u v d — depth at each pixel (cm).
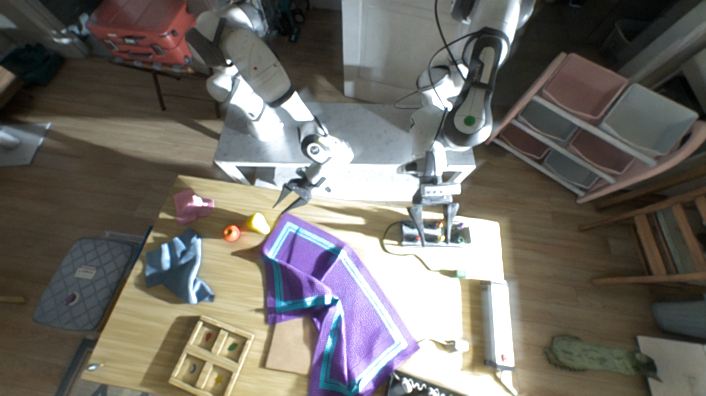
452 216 66.7
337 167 84.2
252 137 129.1
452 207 66.6
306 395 78.6
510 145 197.6
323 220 101.6
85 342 145.1
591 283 163.1
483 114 53.0
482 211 182.0
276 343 83.7
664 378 128.9
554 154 195.9
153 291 90.0
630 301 159.0
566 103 158.1
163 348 83.0
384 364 81.5
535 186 190.7
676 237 128.2
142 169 191.5
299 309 87.6
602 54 247.4
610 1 284.6
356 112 136.7
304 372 80.6
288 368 81.0
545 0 283.9
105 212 177.3
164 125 208.2
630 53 215.3
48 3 211.3
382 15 150.7
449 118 55.4
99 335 147.1
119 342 83.5
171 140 202.4
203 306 88.3
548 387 140.3
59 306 134.4
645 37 204.6
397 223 101.6
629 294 160.7
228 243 97.3
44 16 204.8
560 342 141.9
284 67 237.2
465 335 85.9
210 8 171.1
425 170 63.4
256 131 123.3
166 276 91.9
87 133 203.9
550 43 256.9
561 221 179.8
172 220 100.6
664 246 129.8
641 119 149.1
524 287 161.5
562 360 139.4
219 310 87.9
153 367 80.9
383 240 98.3
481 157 200.4
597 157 169.7
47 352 143.2
